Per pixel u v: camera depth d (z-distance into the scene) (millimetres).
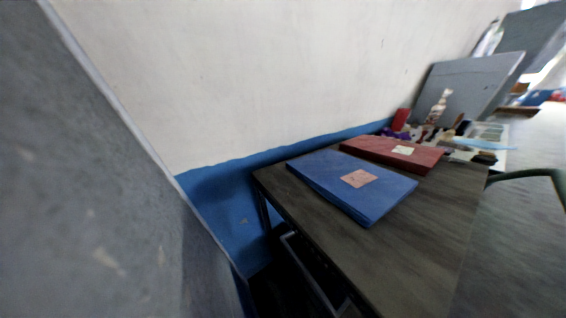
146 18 233
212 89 330
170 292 167
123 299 112
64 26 192
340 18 434
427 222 282
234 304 402
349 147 589
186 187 401
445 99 948
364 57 574
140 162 237
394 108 983
